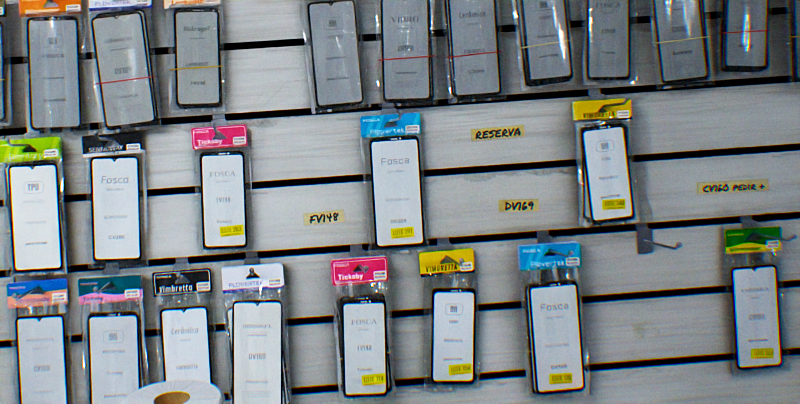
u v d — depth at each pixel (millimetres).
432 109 1285
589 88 1294
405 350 1291
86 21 1264
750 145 1304
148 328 1276
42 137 1265
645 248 1299
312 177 1281
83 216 1269
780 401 1314
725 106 1302
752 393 1312
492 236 1310
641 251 1299
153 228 1273
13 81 1262
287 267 1282
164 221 1274
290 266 1282
